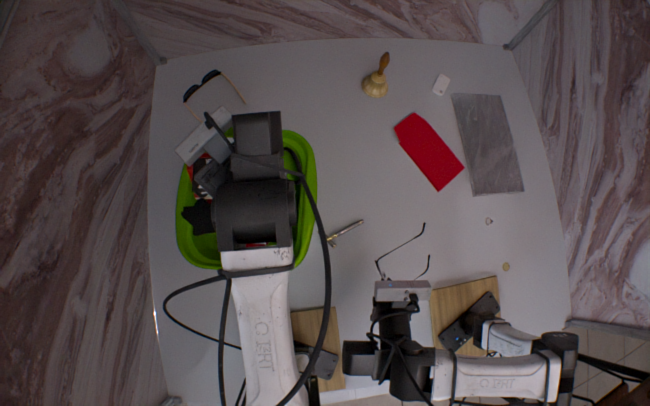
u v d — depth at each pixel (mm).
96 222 504
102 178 536
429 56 882
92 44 477
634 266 542
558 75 735
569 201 778
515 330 515
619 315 582
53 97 378
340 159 798
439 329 727
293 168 770
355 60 857
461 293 747
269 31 795
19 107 301
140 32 664
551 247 805
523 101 888
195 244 634
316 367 681
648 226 499
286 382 251
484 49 912
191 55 824
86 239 466
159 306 697
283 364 252
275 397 247
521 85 900
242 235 262
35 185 342
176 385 664
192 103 796
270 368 249
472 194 810
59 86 391
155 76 804
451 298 743
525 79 890
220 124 372
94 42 483
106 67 540
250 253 255
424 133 814
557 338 354
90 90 488
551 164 841
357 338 723
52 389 299
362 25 816
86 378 383
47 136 369
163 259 719
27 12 284
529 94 888
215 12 678
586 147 683
